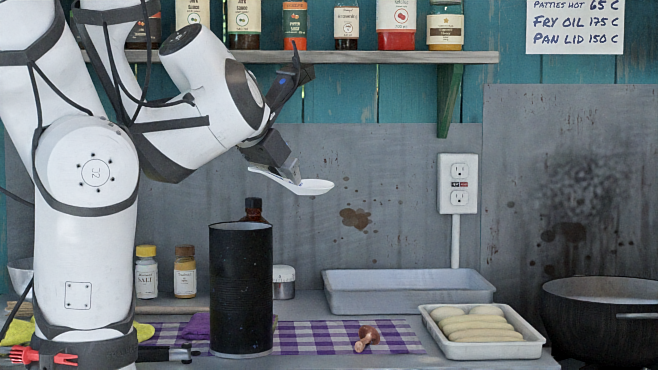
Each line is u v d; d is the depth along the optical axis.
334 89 2.161
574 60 2.189
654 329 1.797
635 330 1.794
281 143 1.568
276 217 2.177
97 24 1.310
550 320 1.881
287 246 2.185
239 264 1.642
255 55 1.943
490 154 2.194
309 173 2.173
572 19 2.176
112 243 1.173
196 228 2.169
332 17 2.146
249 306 1.652
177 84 1.458
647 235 2.234
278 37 2.144
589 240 2.226
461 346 1.647
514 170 2.201
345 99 2.165
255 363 1.635
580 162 2.208
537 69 2.186
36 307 1.194
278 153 1.567
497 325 1.771
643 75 2.202
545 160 2.203
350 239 2.192
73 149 1.097
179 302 2.075
